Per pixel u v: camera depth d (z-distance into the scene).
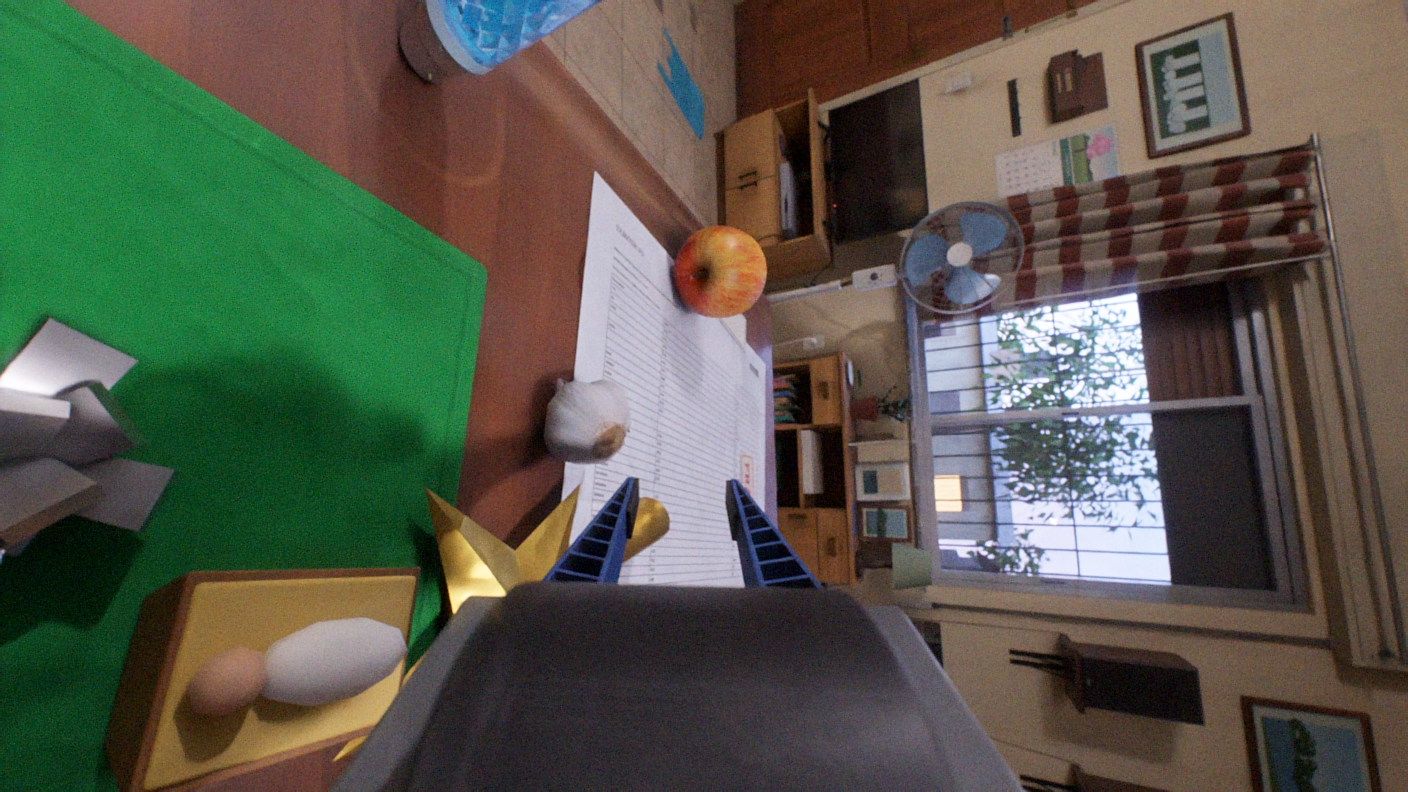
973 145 2.427
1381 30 1.810
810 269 2.710
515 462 0.250
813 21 2.903
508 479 0.245
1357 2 1.846
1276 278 1.874
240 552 0.148
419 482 0.201
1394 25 1.796
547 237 0.283
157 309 0.135
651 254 0.391
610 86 1.780
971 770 0.054
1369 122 1.802
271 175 0.161
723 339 0.522
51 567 0.116
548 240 0.283
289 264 0.164
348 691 0.141
